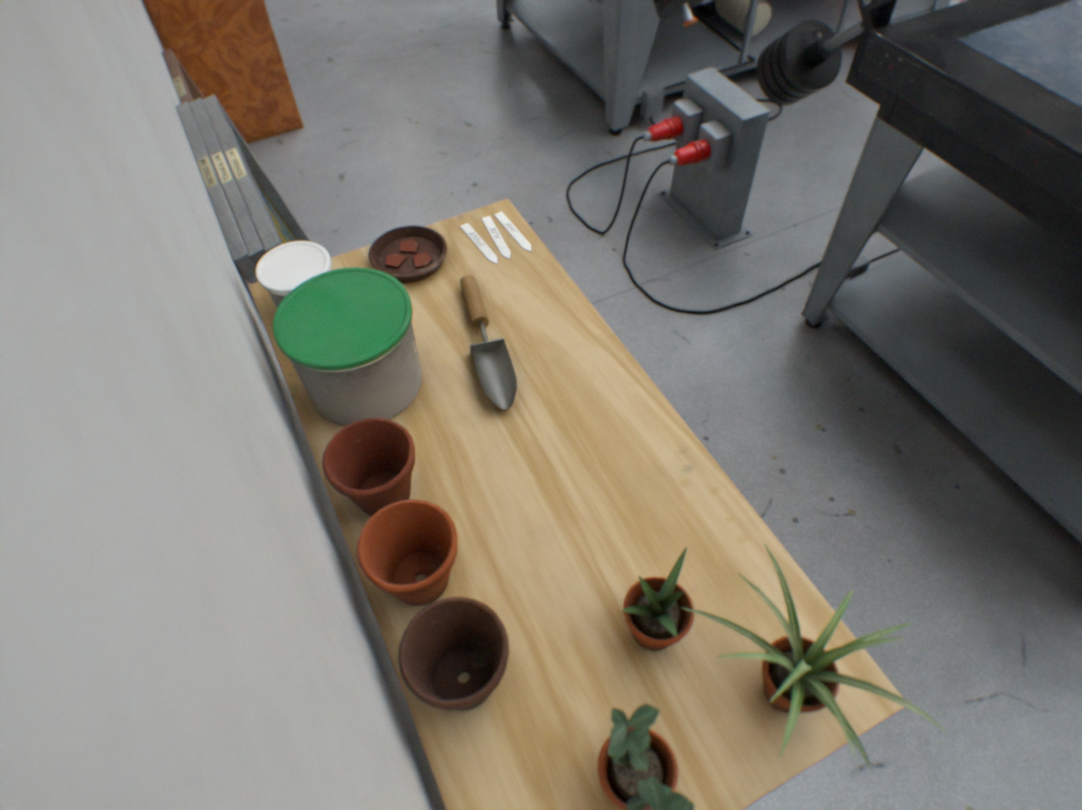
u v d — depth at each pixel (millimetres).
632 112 2989
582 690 769
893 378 2096
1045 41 1511
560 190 2683
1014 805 1431
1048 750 1490
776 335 2211
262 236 1345
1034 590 1698
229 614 273
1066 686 1565
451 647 789
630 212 2593
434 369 1049
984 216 1835
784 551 860
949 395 1891
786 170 2718
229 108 2801
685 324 2250
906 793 1449
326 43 3426
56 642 140
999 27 1553
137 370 290
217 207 1401
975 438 1816
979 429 1823
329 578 678
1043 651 1612
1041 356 1565
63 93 380
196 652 218
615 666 784
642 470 935
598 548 869
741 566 850
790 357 2156
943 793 1448
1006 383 1910
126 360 280
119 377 260
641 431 972
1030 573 1724
